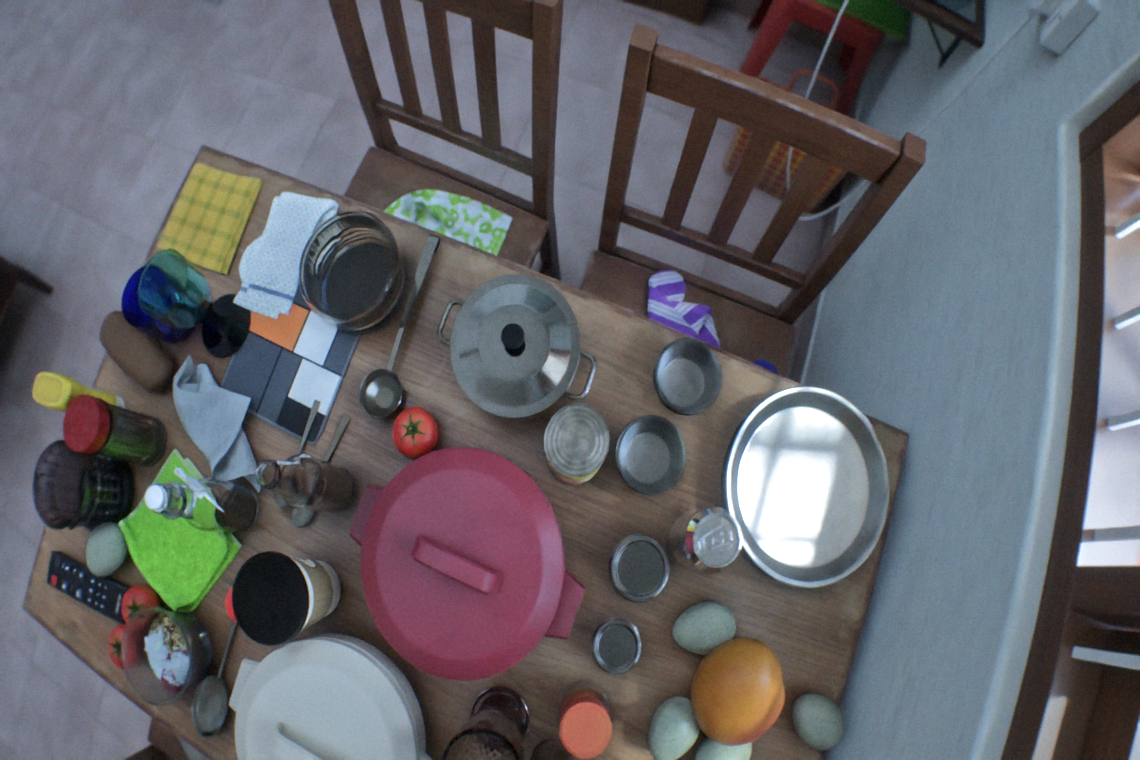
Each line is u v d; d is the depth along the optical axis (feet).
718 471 2.536
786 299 3.656
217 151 2.870
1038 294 1.976
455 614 2.084
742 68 5.275
